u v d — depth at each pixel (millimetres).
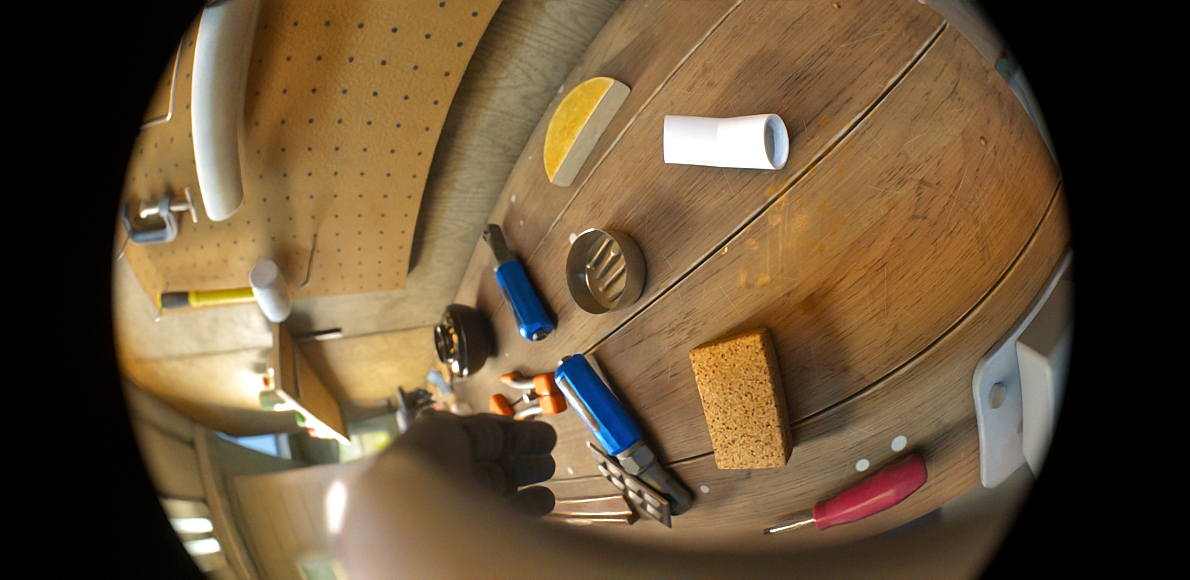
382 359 770
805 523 142
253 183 165
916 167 98
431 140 301
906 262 115
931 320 101
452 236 509
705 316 235
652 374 278
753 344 179
